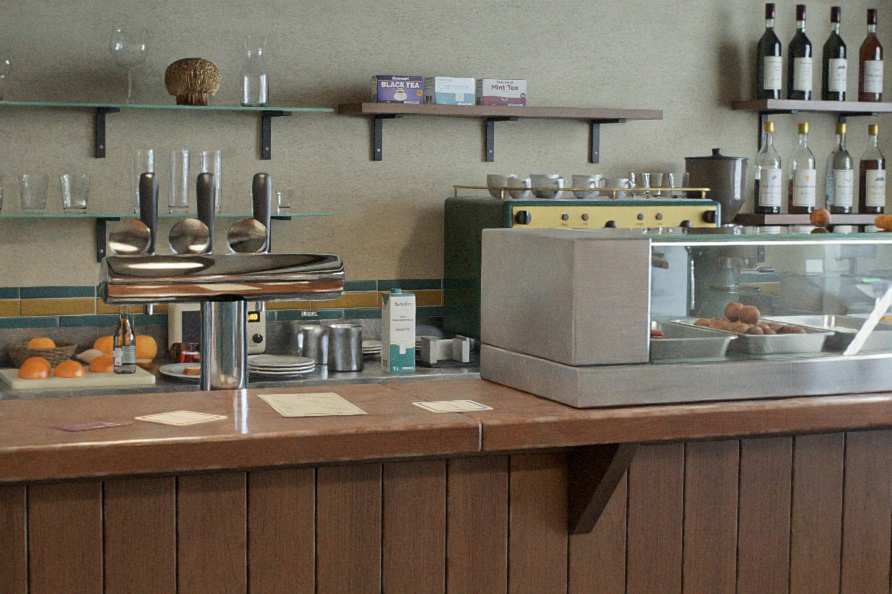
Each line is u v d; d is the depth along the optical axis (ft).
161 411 7.641
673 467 8.679
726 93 16.766
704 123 16.691
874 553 9.234
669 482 8.677
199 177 8.851
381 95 14.789
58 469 6.731
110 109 13.702
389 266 15.478
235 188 14.845
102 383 12.756
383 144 15.365
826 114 17.259
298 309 15.171
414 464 8.101
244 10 14.755
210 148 14.728
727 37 16.722
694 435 7.905
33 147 14.125
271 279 8.545
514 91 15.274
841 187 16.832
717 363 8.120
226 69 14.732
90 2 14.221
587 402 7.848
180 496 7.653
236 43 14.749
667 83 16.491
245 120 14.834
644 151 16.446
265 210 8.982
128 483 7.553
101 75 14.304
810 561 9.067
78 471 6.763
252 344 14.611
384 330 13.797
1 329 14.084
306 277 8.619
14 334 14.127
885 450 9.210
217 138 14.746
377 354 15.038
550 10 15.930
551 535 8.427
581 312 7.873
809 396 8.350
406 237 15.523
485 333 8.827
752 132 16.921
